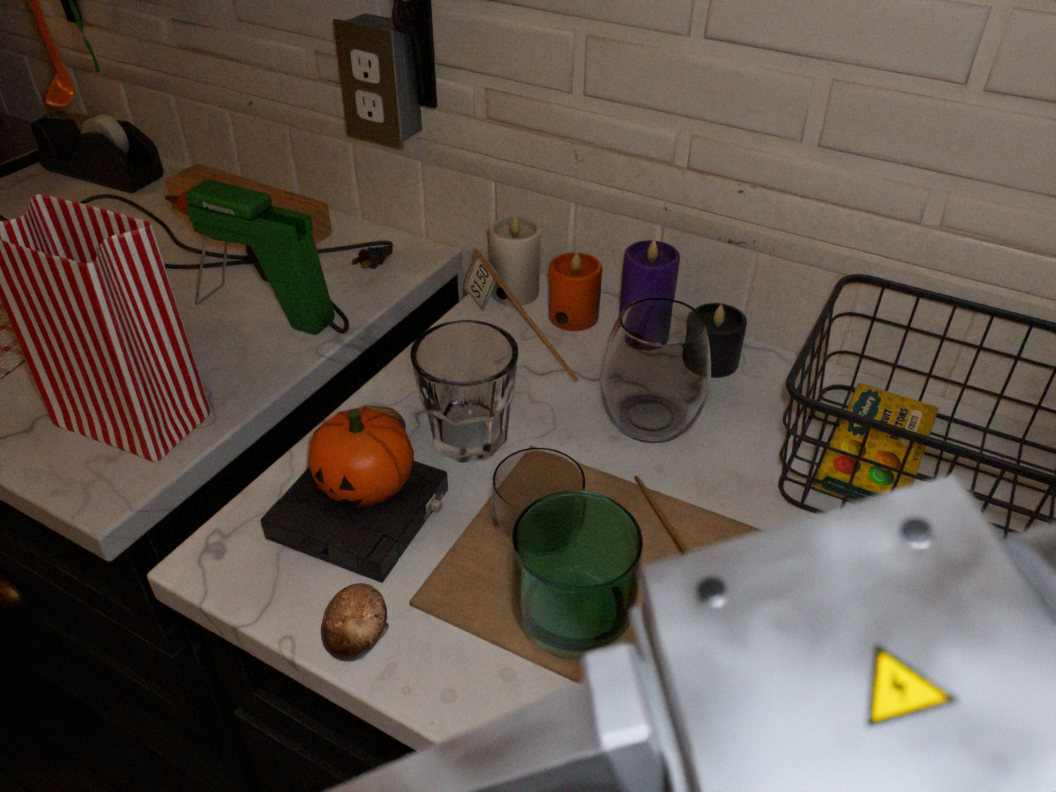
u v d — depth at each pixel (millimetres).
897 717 154
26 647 1263
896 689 158
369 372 909
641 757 178
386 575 617
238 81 1008
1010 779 142
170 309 678
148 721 1175
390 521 631
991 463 559
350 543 612
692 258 836
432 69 858
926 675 158
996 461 558
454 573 620
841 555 182
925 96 658
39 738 1449
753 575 185
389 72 838
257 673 700
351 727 662
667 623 183
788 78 700
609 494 679
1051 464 713
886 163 702
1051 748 143
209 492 752
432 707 545
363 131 896
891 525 183
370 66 846
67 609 896
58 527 680
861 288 768
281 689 693
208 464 727
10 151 1189
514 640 577
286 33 943
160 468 706
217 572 625
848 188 724
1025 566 167
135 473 702
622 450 724
